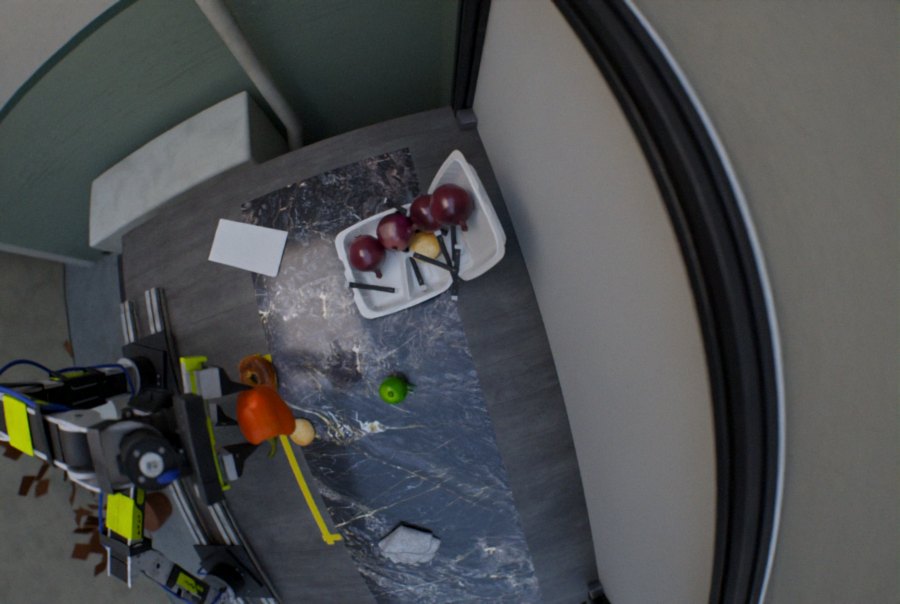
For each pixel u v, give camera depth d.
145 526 1.175
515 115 0.503
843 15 0.065
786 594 0.166
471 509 0.687
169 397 0.482
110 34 0.418
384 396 0.635
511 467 0.698
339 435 0.689
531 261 0.682
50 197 0.763
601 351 0.470
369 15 0.790
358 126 1.414
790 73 0.127
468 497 0.689
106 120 0.666
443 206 0.547
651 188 0.263
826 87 0.105
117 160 0.864
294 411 0.688
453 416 0.700
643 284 0.324
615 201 0.329
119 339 1.419
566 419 0.708
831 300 0.154
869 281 0.117
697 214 0.176
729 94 0.191
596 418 0.544
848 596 0.091
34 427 0.189
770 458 0.160
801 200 0.163
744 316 0.165
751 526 0.156
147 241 0.698
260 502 0.669
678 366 0.291
